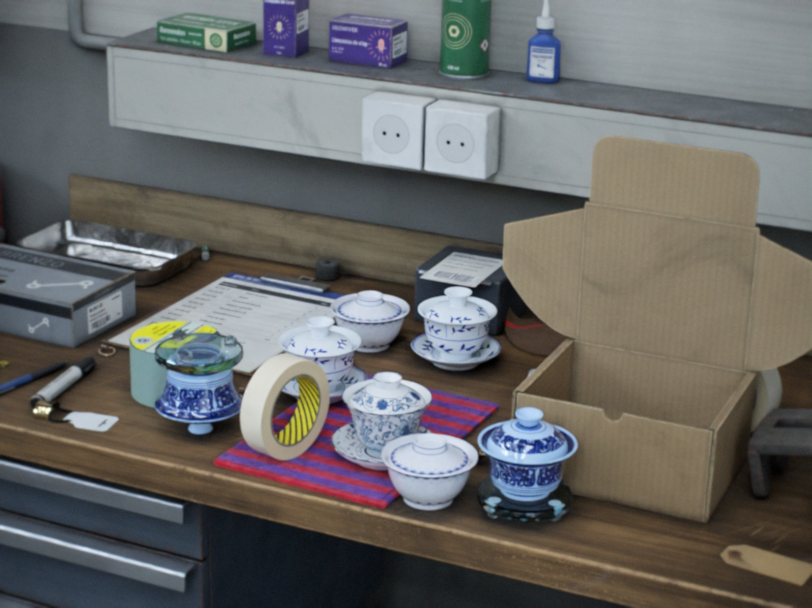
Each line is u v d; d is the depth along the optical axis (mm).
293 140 2314
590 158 2147
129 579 2045
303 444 1906
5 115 2650
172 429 1970
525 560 1737
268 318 2293
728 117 2083
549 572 1730
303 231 2479
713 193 1850
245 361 2153
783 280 1848
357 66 2285
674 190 1867
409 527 1782
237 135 2347
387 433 1858
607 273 1930
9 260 2309
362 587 2453
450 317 2127
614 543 1743
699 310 1898
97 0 2516
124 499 1969
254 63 2302
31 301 2194
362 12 2347
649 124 2102
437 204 2391
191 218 2552
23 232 2706
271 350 2189
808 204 2050
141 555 2007
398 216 2422
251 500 1856
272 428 1856
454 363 2122
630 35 2202
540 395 1890
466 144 2160
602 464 1815
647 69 2206
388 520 1791
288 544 2200
